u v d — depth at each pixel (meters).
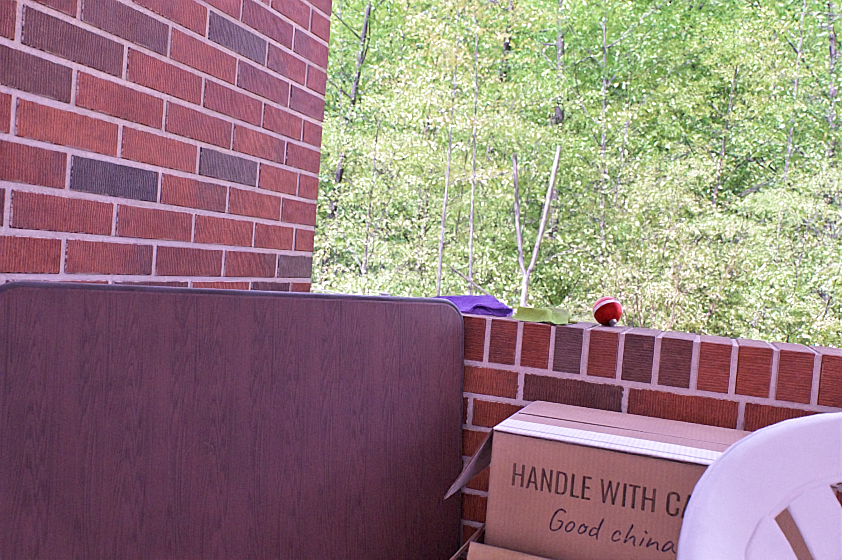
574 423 1.266
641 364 1.471
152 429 1.186
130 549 1.161
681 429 1.289
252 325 1.294
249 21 1.627
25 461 1.077
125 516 1.158
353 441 1.411
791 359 1.371
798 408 1.370
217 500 1.248
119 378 1.158
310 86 1.889
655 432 1.247
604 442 1.139
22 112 1.120
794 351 1.370
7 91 1.097
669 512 1.082
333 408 1.387
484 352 1.594
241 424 1.277
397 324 1.480
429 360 1.526
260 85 1.686
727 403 1.412
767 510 0.812
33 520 1.081
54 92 1.171
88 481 1.127
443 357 1.549
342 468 1.395
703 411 1.428
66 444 1.110
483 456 1.296
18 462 1.071
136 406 1.172
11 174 1.112
